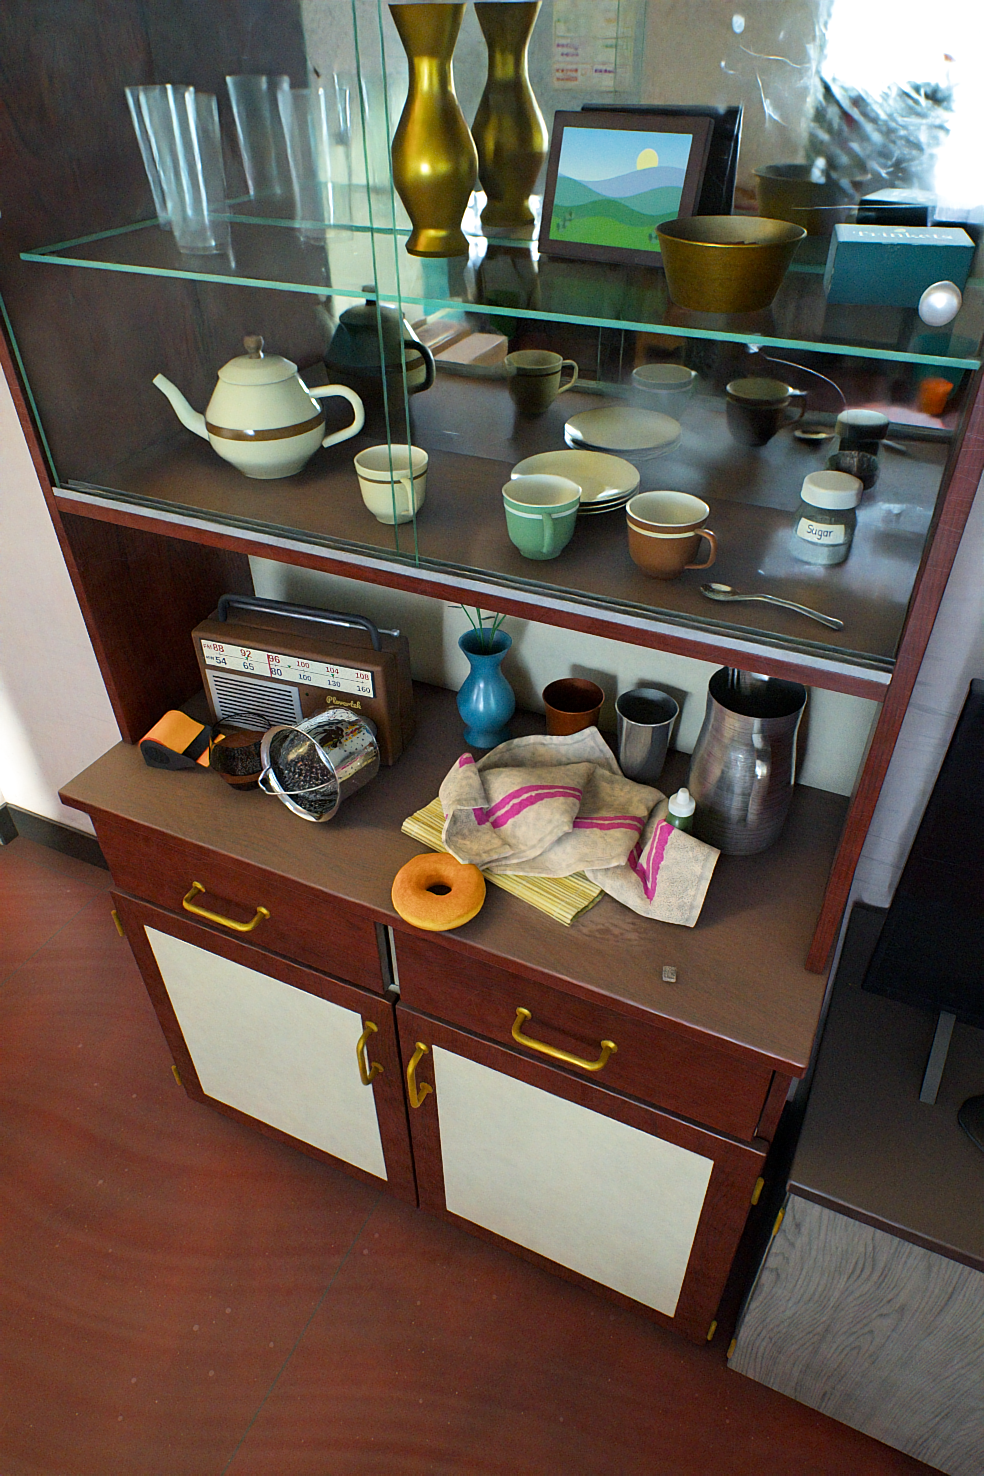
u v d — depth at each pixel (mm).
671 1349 1399
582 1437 1315
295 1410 1343
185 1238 1530
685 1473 1282
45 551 1623
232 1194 1586
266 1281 1478
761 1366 1270
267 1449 1307
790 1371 1243
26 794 2157
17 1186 1600
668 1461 1293
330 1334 1419
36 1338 1418
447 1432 1321
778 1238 1073
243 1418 1336
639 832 1084
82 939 2018
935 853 961
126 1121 1691
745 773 1025
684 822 1010
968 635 1022
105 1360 1395
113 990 1914
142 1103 1718
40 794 2128
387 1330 1422
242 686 1228
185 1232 1538
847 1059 1098
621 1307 1444
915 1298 1024
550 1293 1461
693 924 1007
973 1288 969
